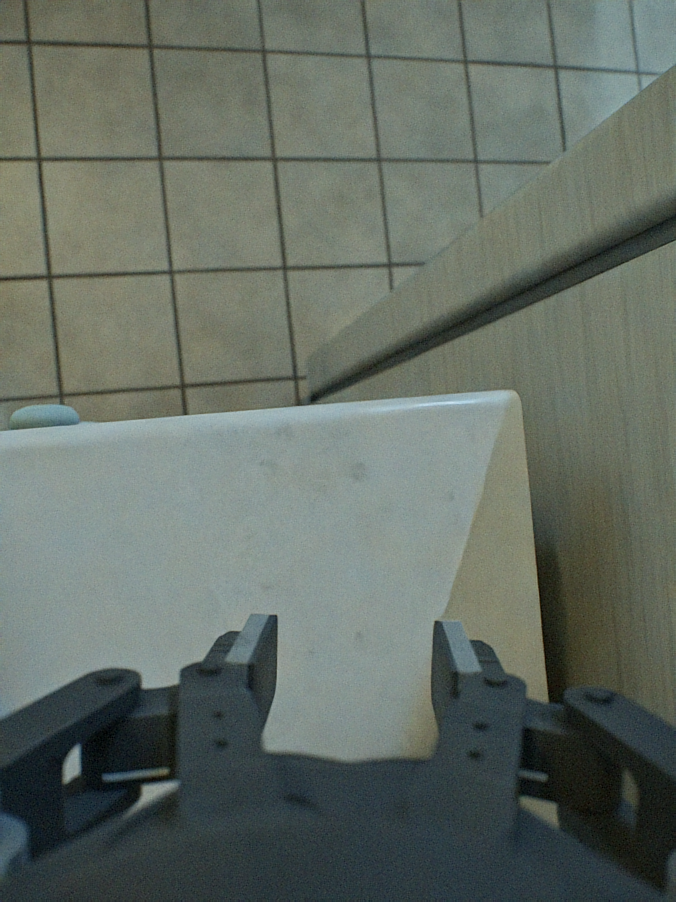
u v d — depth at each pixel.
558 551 0.407
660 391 0.308
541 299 0.416
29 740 0.104
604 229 0.337
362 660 0.307
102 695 0.121
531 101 1.353
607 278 0.336
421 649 0.314
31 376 1.119
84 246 1.141
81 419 1.138
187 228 1.184
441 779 0.083
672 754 0.105
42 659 0.274
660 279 0.300
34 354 1.120
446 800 0.079
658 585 0.322
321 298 1.242
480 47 1.326
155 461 0.286
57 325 1.129
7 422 1.109
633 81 1.413
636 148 0.306
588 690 0.125
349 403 0.313
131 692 0.124
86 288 1.141
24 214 1.118
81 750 0.125
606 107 1.396
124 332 1.156
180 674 0.131
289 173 1.230
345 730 0.305
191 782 0.081
